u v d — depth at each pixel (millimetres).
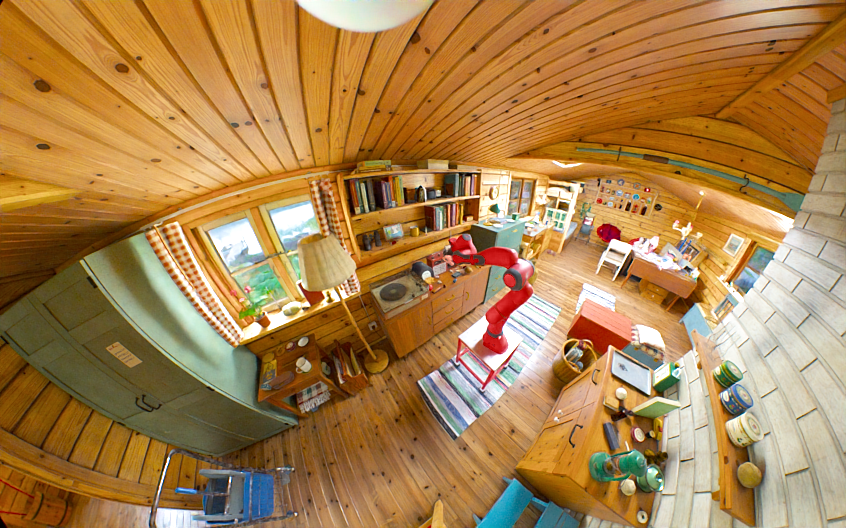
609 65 241
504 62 321
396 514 446
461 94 482
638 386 458
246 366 689
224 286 621
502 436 875
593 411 460
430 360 1522
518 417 981
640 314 1616
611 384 525
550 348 1506
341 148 687
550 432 688
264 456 545
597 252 3521
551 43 227
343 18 60
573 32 173
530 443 791
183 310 373
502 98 518
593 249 3689
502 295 2353
